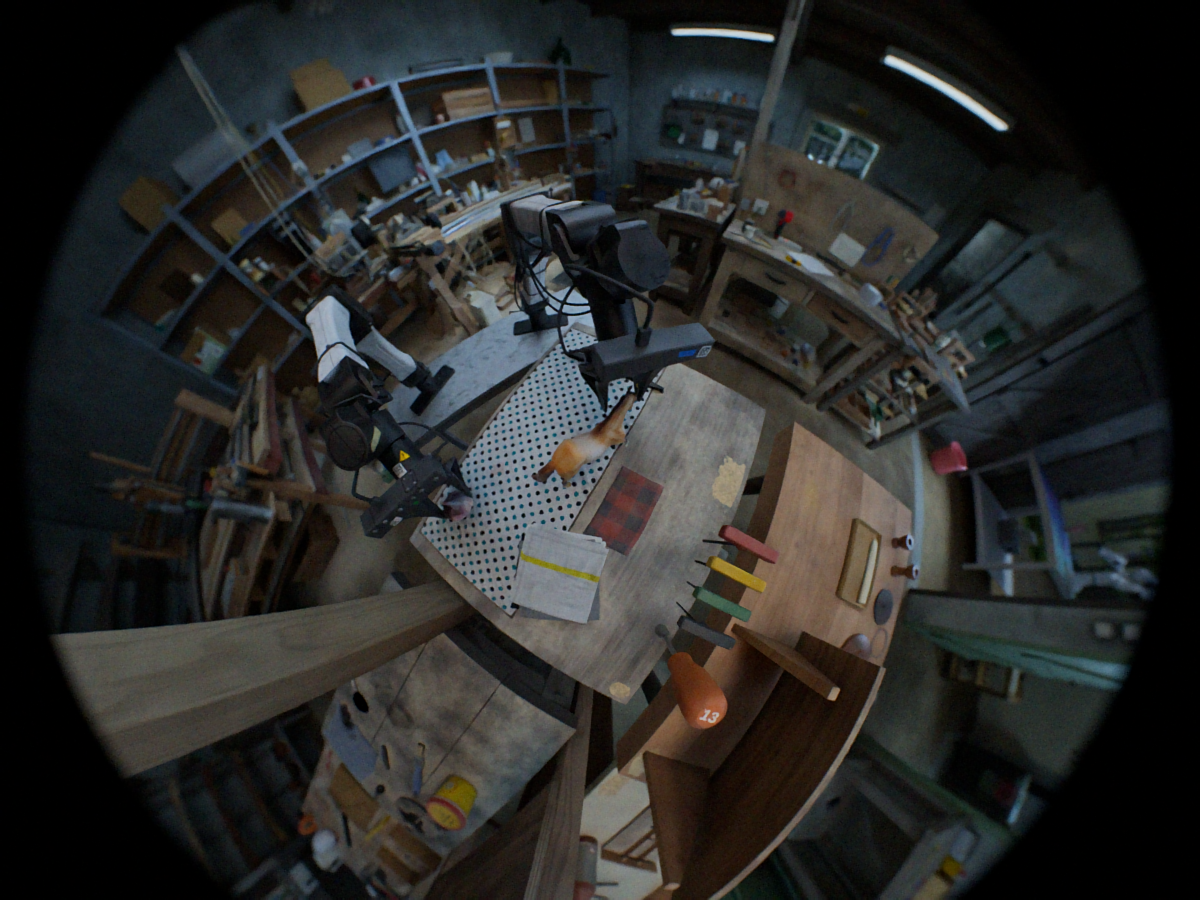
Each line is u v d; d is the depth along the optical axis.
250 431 0.547
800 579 0.348
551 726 0.267
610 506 0.433
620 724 0.400
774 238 0.880
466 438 1.442
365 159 0.673
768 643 0.247
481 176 1.582
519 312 0.760
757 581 0.209
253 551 0.448
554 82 0.968
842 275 0.775
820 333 1.727
